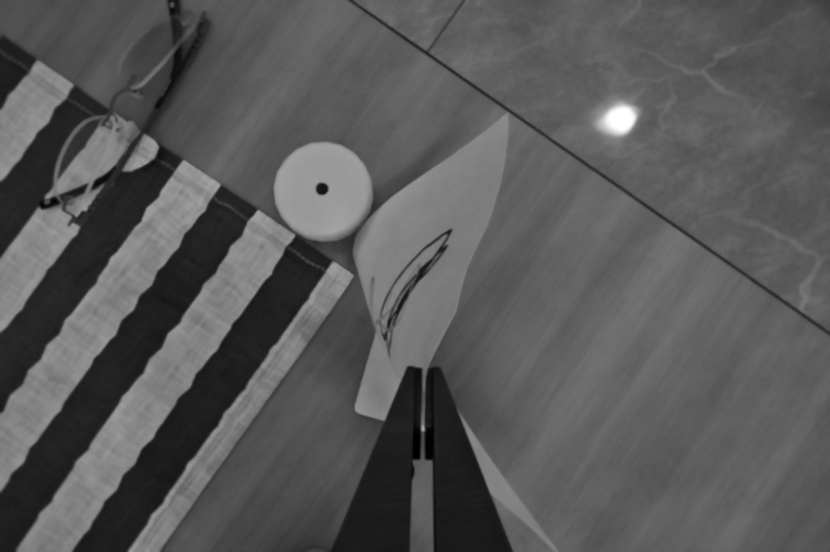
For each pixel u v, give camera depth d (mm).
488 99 404
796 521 399
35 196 392
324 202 324
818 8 1194
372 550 133
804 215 1176
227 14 402
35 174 393
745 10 1189
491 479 294
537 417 397
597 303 401
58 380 388
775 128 1181
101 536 385
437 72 404
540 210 402
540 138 404
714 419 400
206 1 402
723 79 1182
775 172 1178
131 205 393
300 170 325
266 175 398
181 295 392
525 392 397
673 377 400
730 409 401
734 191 1174
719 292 404
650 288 402
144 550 385
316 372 394
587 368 399
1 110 394
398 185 400
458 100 404
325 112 401
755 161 1178
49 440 386
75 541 384
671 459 398
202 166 397
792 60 1188
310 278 395
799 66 1188
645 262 403
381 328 284
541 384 398
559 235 402
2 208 391
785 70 1187
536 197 403
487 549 134
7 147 393
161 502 387
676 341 401
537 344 399
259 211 396
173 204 395
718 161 1175
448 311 192
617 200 404
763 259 1170
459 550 133
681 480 398
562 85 1173
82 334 390
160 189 394
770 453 400
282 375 392
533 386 398
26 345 388
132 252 393
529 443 396
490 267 400
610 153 1170
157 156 395
